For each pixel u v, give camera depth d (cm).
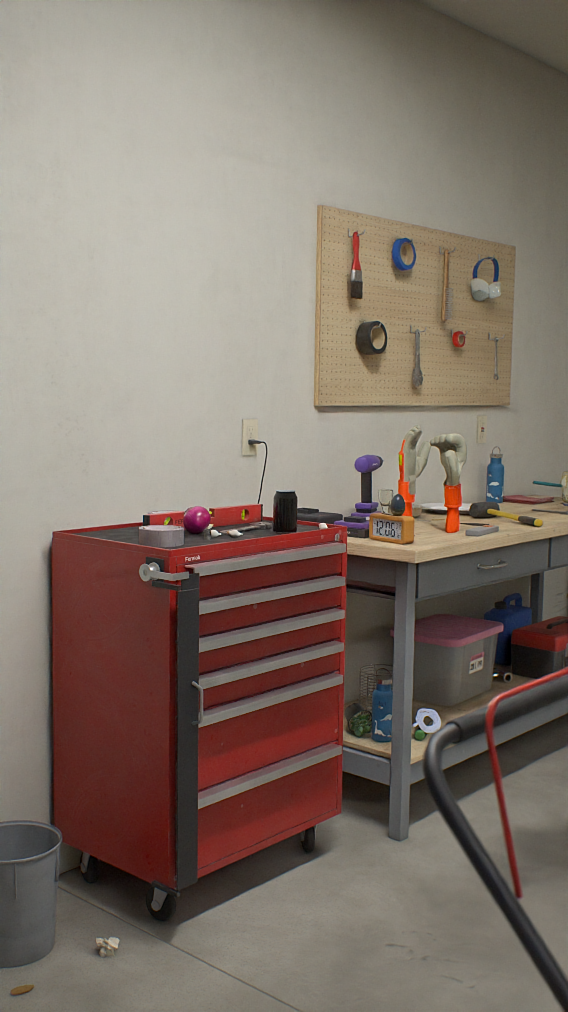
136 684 266.8
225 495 337.6
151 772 265.5
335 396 370.3
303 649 294.5
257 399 344.7
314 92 352.4
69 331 287.8
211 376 328.6
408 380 401.6
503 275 445.5
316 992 243.7
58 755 290.8
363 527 331.7
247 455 343.5
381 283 384.1
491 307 440.6
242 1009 236.6
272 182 341.3
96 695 277.8
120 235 297.8
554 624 428.8
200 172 318.0
